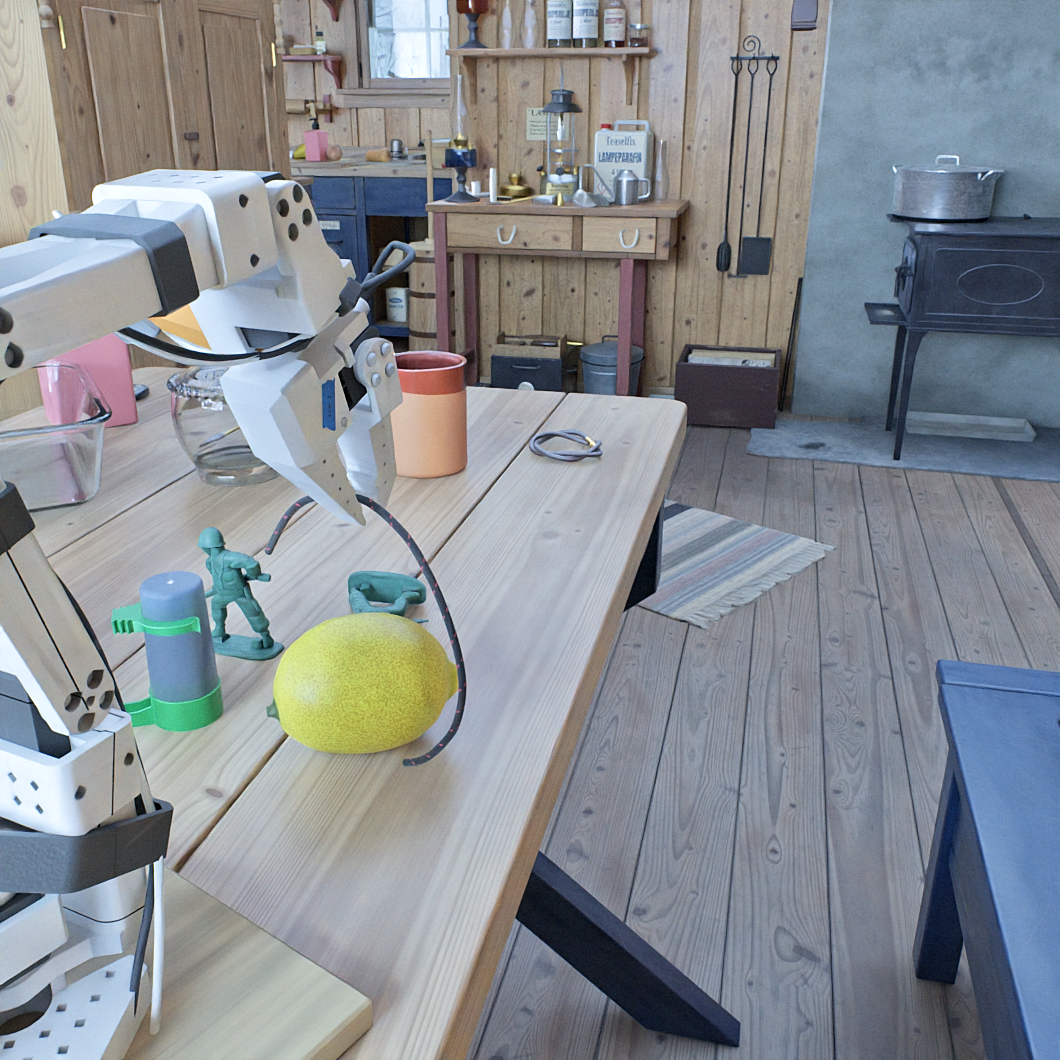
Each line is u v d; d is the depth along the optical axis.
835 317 3.777
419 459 0.942
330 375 0.432
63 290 0.296
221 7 2.727
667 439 1.072
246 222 0.358
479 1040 1.283
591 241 3.546
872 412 3.868
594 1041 1.282
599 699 2.026
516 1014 1.320
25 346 0.288
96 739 0.337
